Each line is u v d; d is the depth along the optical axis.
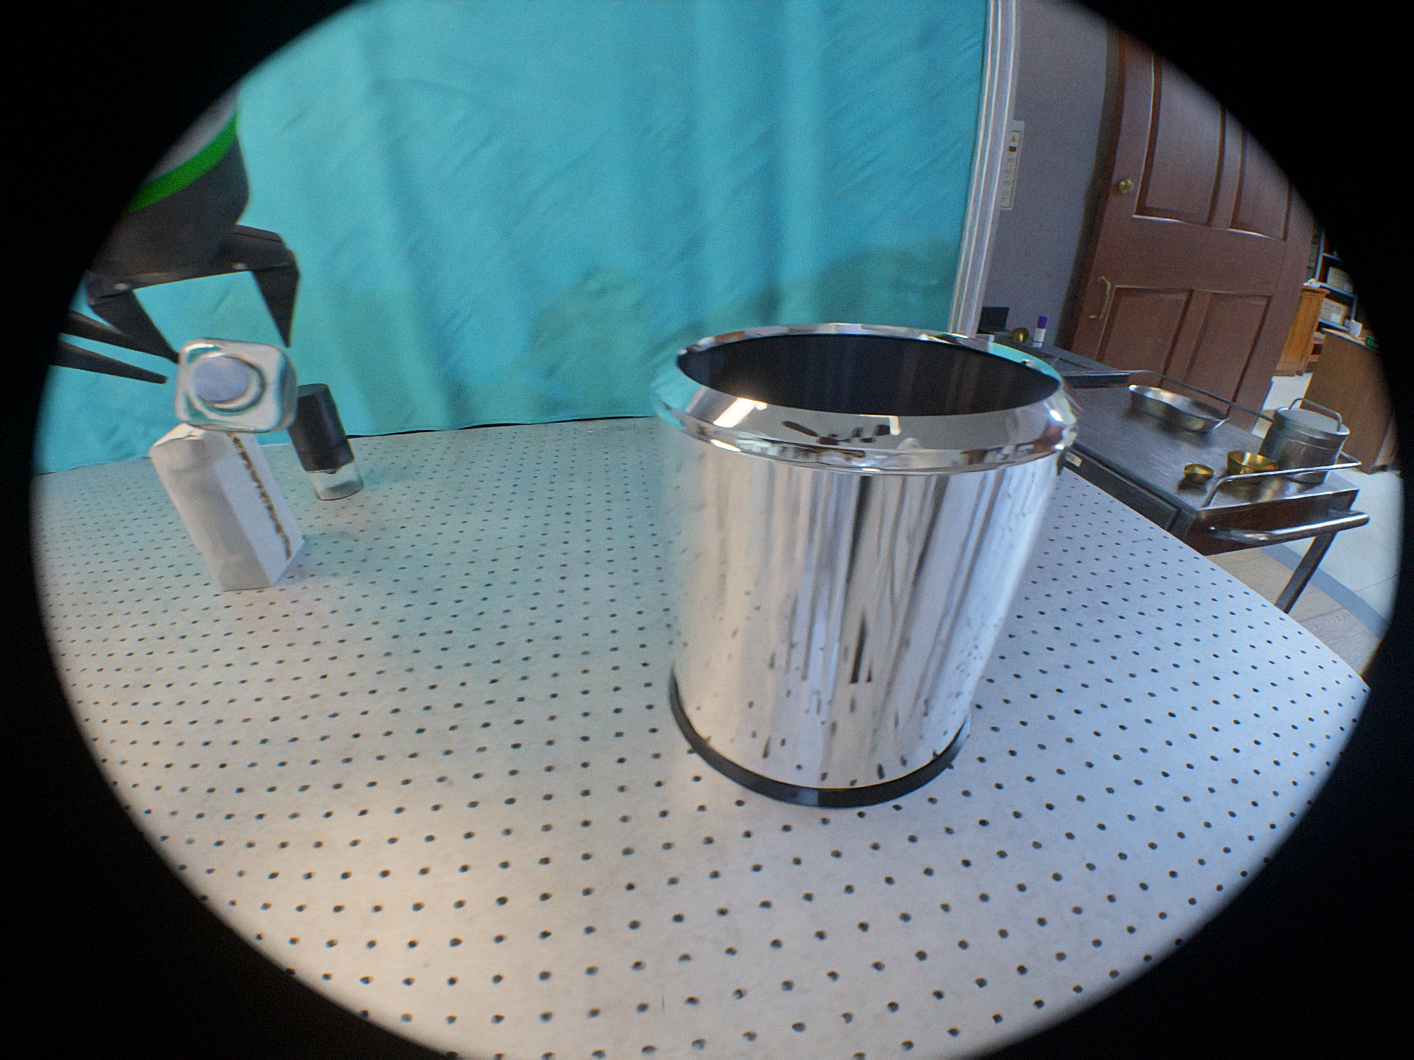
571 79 0.757
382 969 0.273
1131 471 0.856
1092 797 0.372
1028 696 0.460
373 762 0.405
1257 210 1.548
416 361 0.945
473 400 1.014
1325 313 4.517
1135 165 1.410
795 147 0.867
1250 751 0.391
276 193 0.770
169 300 0.815
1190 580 0.595
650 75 0.771
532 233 0.875
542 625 0.548
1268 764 0.377
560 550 0.665
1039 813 0.365
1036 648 0.511
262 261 0.289
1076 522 0.711
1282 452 0.828
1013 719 0.439
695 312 0.989
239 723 0.430
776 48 0.779
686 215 0.897
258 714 0.440
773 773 0.378
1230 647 0.498
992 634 0.330
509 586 0.604
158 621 0.540
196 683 0.466
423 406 0.996
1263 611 0.541
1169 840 0.335
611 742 0.428
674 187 0.868
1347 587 1.788
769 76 0.799
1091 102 1.427
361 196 0.797
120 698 0.439
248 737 0.418
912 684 0.316
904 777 0.381
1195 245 1.582
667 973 0.283
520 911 0.313
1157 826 0.346
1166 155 1.407
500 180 0.820
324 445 0.738
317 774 0.392
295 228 0.801
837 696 0.319
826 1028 0.254
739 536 0.283
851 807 0.377
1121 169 1.411
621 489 0.803
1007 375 0.361
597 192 0.852
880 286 1.012
